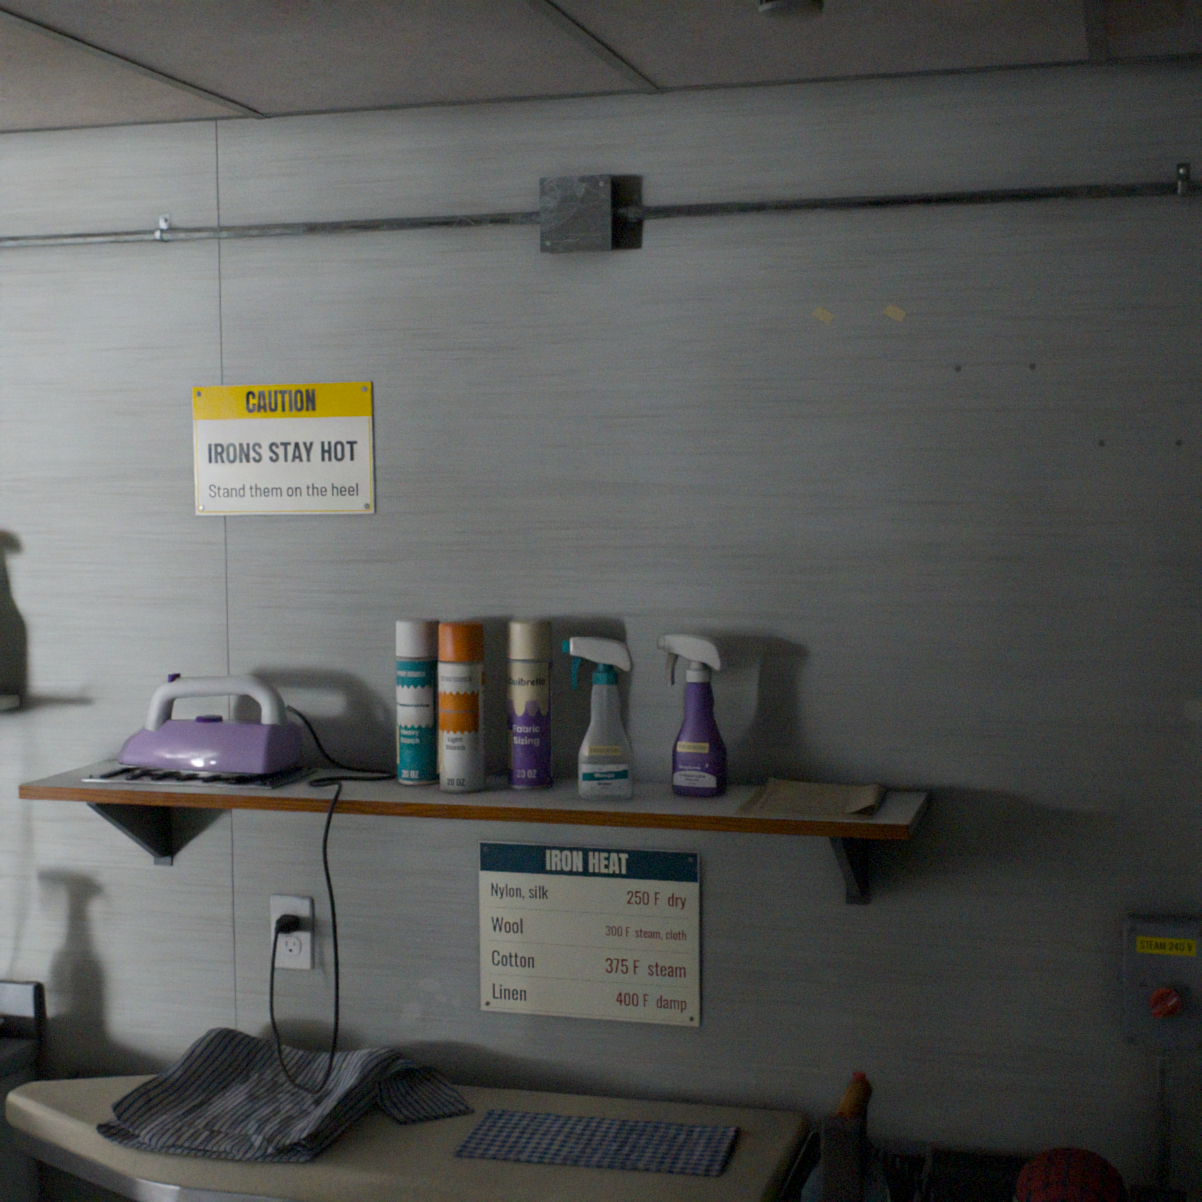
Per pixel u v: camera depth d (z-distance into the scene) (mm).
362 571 2838
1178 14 2226
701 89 2636
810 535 2647
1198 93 2466
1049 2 2163
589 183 2659
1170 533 2514
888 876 2650
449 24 2240
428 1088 2759
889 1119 2674
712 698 2604
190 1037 2974
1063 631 2561
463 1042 2846
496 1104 2707
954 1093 2646
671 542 2703
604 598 2737
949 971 2636
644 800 2579
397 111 2772
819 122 2604
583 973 2781
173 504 2918
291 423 2850
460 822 2823
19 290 2966
